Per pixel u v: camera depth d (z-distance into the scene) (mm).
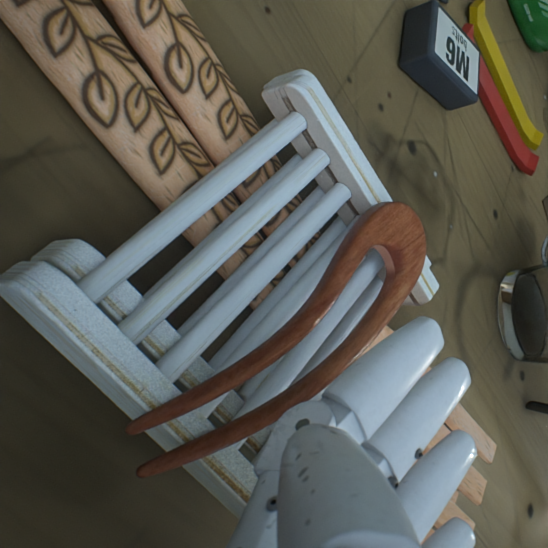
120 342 139
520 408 372
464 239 348
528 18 469
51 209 160
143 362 143
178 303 158
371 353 129
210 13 218
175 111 198
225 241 169
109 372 137
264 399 175
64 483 152
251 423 157
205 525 182
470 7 396
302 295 189
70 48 158
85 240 166
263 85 234
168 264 187
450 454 152
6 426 143
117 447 164
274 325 180
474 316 343
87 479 156
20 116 158
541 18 466
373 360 127
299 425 115
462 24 396
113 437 164
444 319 315
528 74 485
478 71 352
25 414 147
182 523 176
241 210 190
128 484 165
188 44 188
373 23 307
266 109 233
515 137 423
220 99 195
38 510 146
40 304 127
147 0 179
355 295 206
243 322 207
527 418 377
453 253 335
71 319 131
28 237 154
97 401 162
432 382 146
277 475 106
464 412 287
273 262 181
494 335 359
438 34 318
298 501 62
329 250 202
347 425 118
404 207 209
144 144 173
